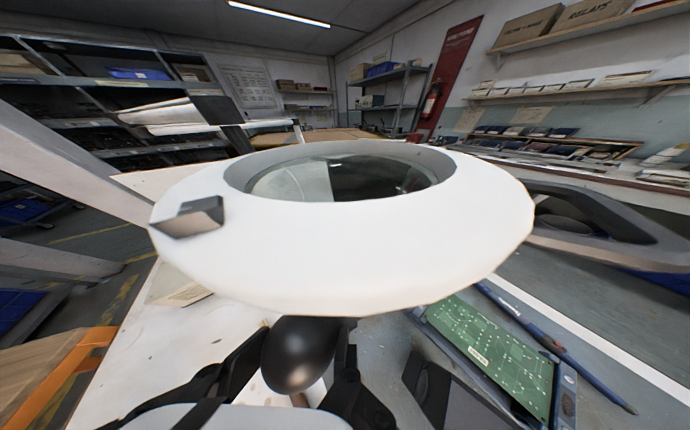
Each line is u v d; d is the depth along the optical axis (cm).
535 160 93.0
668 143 86.0
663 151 78.0
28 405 18.2
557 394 15.6
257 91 246.5
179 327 25.8
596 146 104.4
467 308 22.9
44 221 169.8
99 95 179.9
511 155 100.6
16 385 18.4
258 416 5.4
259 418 5.3
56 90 165.2
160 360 22.4
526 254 110.2
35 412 18.5
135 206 45.1
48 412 56.7
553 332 23.5
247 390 19.6
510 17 106.4
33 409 18.4
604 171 75.8
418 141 194.1
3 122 27.5
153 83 165.3
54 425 54.2
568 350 21.7
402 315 26.1
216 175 6.5
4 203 150.3
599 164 76.6
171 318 27.1
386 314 26.3
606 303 81.4
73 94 167.9
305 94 283.5
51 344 21.7
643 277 91.5
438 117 174.8
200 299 29.0
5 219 134.1
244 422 5.2
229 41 198.2
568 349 21.8
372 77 182.2
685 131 81.3
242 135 12.4
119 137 184.1
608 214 5.2
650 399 17.9
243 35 185.1
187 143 213.8
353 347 10.2
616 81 82.7
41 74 137.4
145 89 188.8
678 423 16.5
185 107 11.8
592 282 91.3
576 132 108.0
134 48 146.4
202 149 258.7
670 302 80.8
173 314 27.6
